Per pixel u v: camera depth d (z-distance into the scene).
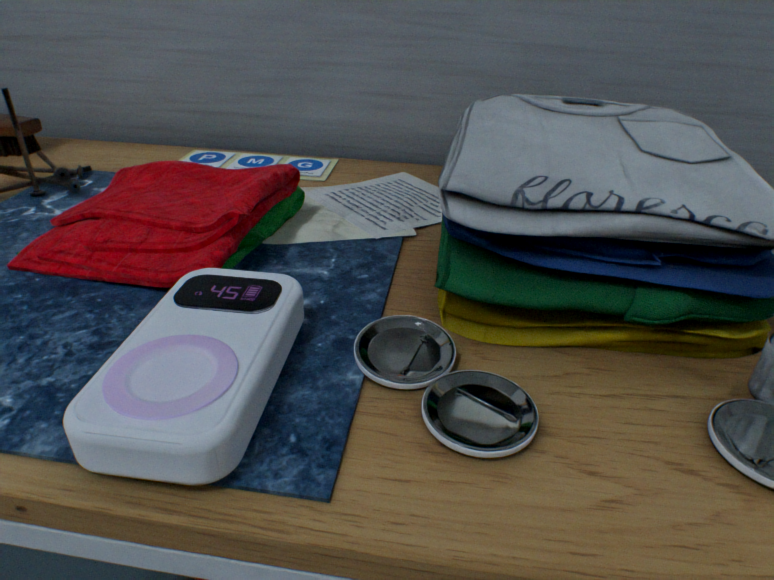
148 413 0.220
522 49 0.547
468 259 0.324
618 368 0.308
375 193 0.516
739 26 0.509
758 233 0.274
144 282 0.353
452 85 0.574
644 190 0.300
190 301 0.291
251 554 0.220
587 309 0.303
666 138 0.384
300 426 0.259
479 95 0.575
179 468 0.216
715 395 0.290
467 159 0.337
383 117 0.601
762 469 0.242
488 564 0.205
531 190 0.299
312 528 0.215
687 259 0.308
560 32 0.534
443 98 0.582
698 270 0.300
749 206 0.300
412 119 0.598
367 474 0.239
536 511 0.225
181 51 0.595
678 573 0.203
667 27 0.519
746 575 0.203
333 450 0.247
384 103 0.593
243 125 0.629
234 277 0.315
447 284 0.320
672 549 0.212
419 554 0.207
